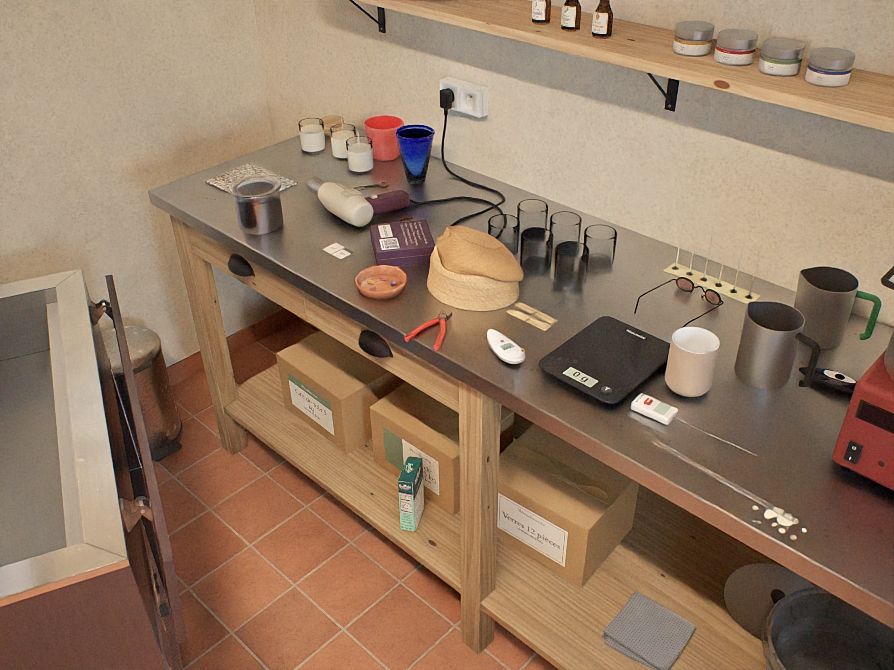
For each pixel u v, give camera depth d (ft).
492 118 6.961
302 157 7.665
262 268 6.584
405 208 6.797
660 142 5.944
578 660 6.011
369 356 6.029
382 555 7.644
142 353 8.162
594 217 6.616
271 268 6.220
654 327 5.375
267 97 9.122
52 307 6.746
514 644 6.871
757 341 4.707
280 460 8.677
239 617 7.127
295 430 8.068
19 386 6.607
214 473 8.538
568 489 6.478
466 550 6.202
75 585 4.431
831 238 5.371
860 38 4.748
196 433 9.038
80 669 4.767
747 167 5.564
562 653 6.059
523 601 6.429
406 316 5.524
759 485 4.232
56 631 4.546
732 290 5.694
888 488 4.201
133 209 8.492
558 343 5.251
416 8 6.122
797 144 5.263
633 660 6.003
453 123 7.305
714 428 4.585
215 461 8.680
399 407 7.307
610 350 5.083
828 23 4.832
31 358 6.907
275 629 7.025
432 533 6.994
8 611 4.344
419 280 5.889
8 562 5.182
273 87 8.963
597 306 5.584
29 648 4.533
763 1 5.032
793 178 5.376
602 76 6.044
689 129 5.741
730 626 6.219
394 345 5.737
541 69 6.395
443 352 5.193
